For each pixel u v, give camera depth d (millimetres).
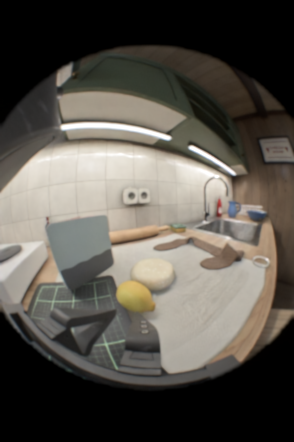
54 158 311
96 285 179
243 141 817
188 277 205
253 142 680
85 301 128
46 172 305
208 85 320
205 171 821
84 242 193
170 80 193
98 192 452
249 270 161
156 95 187
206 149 551
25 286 78
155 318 111
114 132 380
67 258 153
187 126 343
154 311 125
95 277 206
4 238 166
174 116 284
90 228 209
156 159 574
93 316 53
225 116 546
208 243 359
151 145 554
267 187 716
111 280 202
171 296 157
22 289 63
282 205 538
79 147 365
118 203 506
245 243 300
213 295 136
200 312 107
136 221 564
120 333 78
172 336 74
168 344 61
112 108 218
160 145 557
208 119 408
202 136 407
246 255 227
